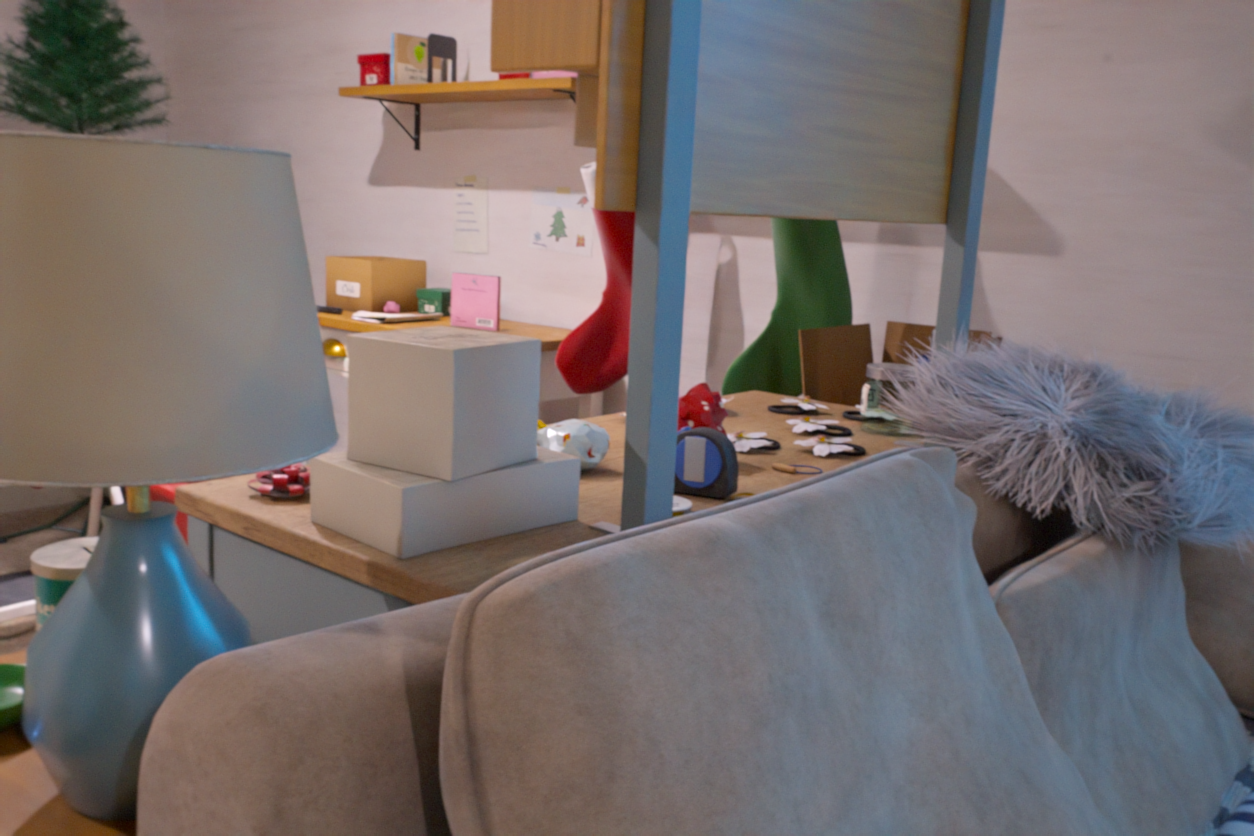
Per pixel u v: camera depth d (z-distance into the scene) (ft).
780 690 1.933
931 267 6.846
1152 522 3.544
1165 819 3.355
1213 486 3.360
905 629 2.375
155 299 2.102
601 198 2.960
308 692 1.829
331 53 10.377
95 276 2.063
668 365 3.129
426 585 2.831
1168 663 3.895
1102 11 6.069
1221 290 5.851
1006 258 6.545
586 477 3.973
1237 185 5.752
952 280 4.547
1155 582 3.849
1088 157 6.194
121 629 2.389
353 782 1.800
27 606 7.165
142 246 2.089
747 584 1.959
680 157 3.023
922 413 3.906
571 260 8.749
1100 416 3.846
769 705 1.899
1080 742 3.244
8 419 2.064
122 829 2.446
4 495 11.655
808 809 1.939
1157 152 5.971
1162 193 5.977
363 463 3.185
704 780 1.770
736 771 1.809
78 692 2.351
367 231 10.344
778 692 1.927
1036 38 6.302
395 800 1.865
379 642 2.028
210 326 2.162
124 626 2.392
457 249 9.575
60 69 10.046
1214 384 5.921
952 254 4.535
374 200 10.226
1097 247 6.216
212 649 2.468
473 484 3.113
